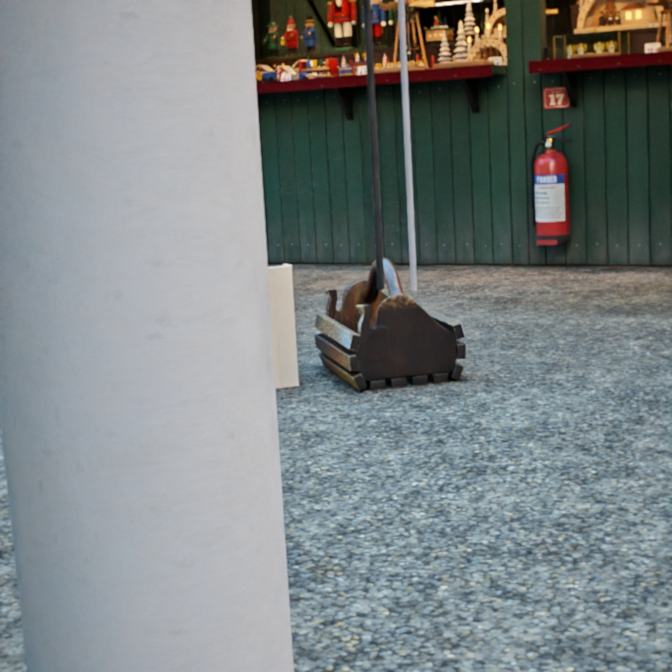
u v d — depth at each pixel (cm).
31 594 62.8
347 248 593.2
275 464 65.0
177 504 59.8
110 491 59.2
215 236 59.4
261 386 63.1
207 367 59.8
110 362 58.1
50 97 56.2
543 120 534.2
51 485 60.1
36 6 55.7
